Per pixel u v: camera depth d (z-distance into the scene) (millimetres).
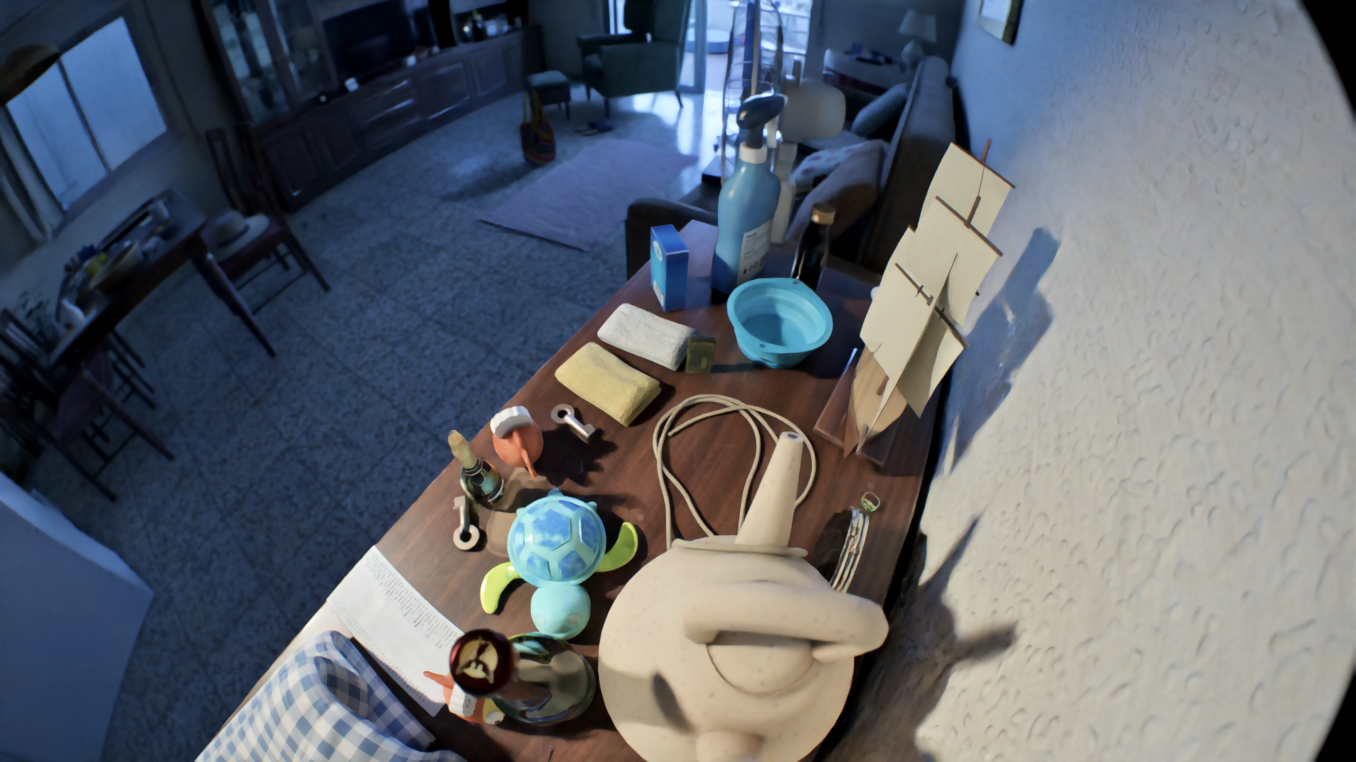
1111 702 78
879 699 282
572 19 3662
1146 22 103
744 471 459
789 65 4024
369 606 386
